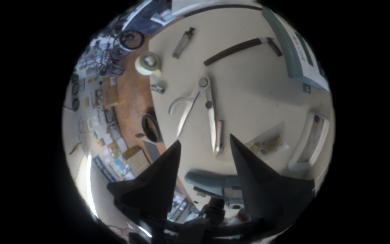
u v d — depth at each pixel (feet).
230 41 0.258
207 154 0.602
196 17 0.215
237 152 0.196
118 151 12.663
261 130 0.376
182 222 7.568
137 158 8.146
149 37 2.971
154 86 0.512
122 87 6.679
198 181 0.635
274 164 0.390
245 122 0.404
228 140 0.487
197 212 9.107
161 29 2.473
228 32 0.231
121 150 13.464
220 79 0.375
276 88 0.262
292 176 0.314
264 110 0.335
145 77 4.445
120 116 10.113
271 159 0.393
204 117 0.498
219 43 0.286
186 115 0.519
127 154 7.358
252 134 0.408
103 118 9.438
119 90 7.426
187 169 0.809
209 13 0.172
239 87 0.352
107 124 10.440
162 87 0.506
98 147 8.000
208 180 0.636
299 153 0.222
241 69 0.310
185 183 1.011
